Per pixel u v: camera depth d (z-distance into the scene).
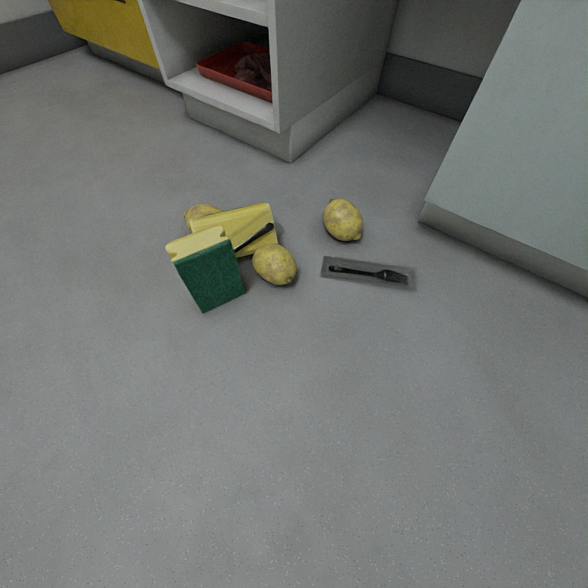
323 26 0.601
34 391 0.455
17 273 0.574
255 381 0.467
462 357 0.492
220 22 0.800
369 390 0.461
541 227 0.460
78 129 0.848
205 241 0.424
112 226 0.644
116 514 0.375
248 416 0.439
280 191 0.712
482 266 0.595
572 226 0.434
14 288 0.555
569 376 0.476
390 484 0.395
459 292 0.561
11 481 0.392
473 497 0.388
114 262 0.591
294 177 0.741
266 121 0.665
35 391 0.455
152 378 0.468
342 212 0.570
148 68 1.000
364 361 0.486
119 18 0.829
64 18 0.980
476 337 0.511
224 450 0.414
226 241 0.426
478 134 0.423
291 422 0.435
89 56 1.117
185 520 0.372
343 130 0.860
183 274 0.426
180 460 0.407
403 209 0.683
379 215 0.671
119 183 0.722
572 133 0.363
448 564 0.352
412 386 0.465
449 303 0.548
